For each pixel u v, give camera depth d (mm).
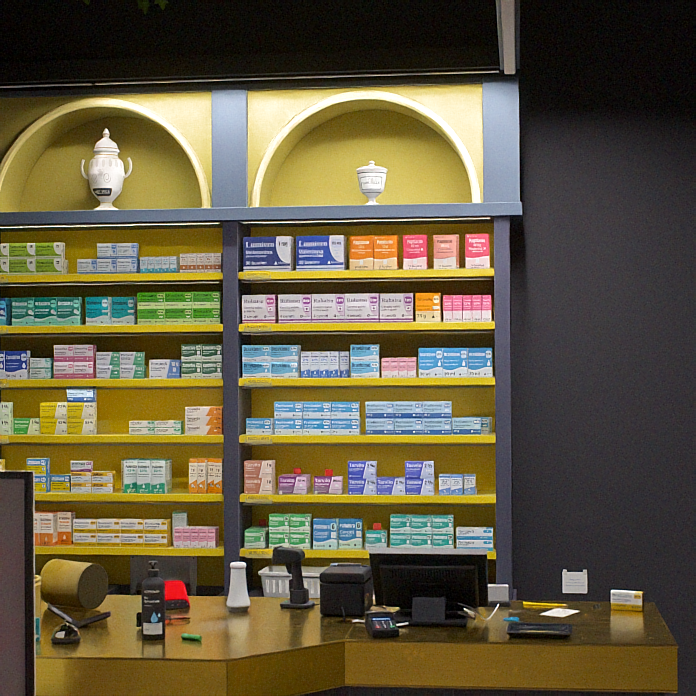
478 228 6097
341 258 5906
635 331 6035
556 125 6084
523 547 6082
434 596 4249
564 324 6071
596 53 6066
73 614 4458
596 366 6053
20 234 6343
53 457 6313
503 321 5784
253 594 5978
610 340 6047
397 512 6126
